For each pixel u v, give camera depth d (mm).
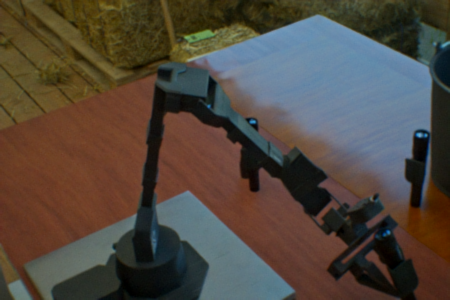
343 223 1239
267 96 1987
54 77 3680
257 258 1435
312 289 1379
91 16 3467
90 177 1736
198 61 2192
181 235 1509
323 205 1280
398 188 1612
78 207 1642
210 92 1212
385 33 2830
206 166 1738
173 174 1721
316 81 2036
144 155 1796
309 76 2063
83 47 3698
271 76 2079
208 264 1419
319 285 1386
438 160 1554
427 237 1473
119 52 3380
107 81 3632
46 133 1915
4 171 1783
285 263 1443
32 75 3791
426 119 1834
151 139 1207
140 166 1758
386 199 1583
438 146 1535
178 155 1785
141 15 3333
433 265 1408
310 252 1464
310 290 1377
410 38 2897
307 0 2838
